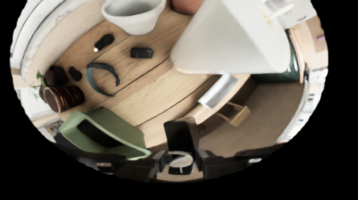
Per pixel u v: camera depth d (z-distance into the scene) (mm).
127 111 190
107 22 230
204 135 808
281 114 293
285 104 349
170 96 212
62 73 162
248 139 330
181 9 234
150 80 215
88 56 204
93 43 212
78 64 194
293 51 337
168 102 209
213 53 62
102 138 138
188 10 232
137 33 214
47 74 111
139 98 202
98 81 196
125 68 213
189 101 215
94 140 118
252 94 992
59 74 146
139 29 187
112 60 212
